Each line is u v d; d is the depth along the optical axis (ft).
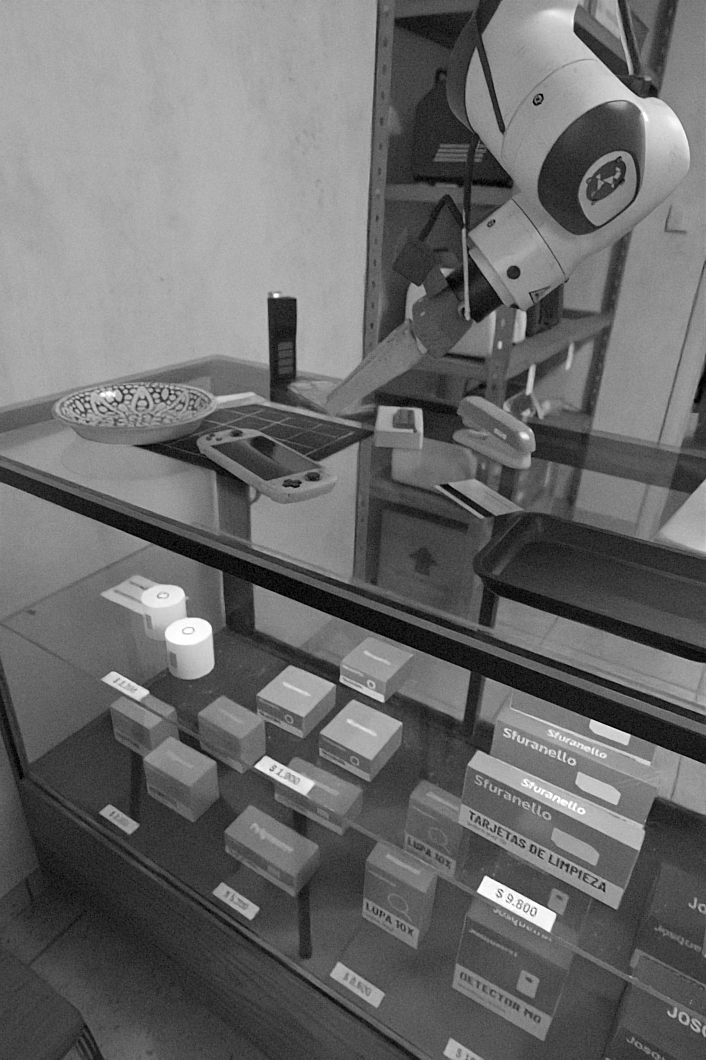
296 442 2.652
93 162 3.108
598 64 1.522
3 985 2.305
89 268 3.249
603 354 8.133
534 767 2.292
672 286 7.544
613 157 1.523
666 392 8.001
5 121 2.723
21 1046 2.140
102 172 3.162
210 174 3.726
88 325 3.335
